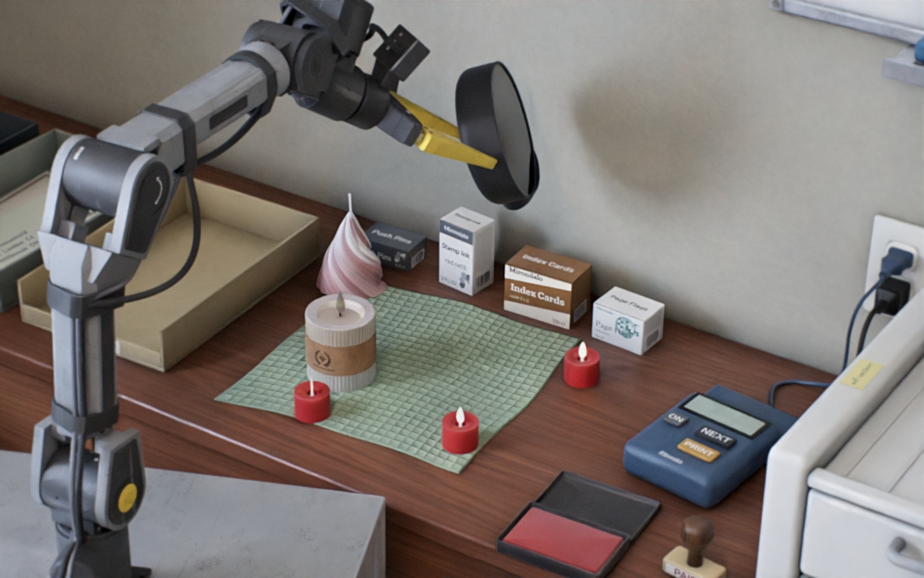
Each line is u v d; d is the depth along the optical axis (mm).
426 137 2124
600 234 2448
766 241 2325
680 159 2341
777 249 2321
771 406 2281
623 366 2354
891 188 2211
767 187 2294
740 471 2142
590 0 2317
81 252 1792
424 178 2560
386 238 2536
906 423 1976
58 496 1896
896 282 2239
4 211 2624
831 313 2319
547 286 2406
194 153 1882
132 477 1898
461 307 2453
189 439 2260
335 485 2163
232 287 2400
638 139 2361
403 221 2609
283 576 2001
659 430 2175
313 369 2299
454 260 2474
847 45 2168
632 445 2156
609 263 2459
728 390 2273
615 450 2216
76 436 1850
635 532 2093
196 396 2292
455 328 2416
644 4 2281
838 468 1913
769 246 2326
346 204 2650
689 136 2321
